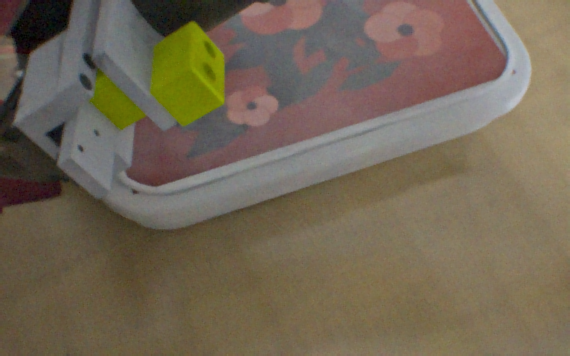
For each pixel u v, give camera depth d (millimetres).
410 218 554
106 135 345
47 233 541
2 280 524
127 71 337
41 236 540
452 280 533
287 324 515
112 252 536
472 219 555
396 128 538
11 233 541
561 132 593
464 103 549
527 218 557
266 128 534
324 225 550
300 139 530
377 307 522
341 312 520
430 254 542
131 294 522
